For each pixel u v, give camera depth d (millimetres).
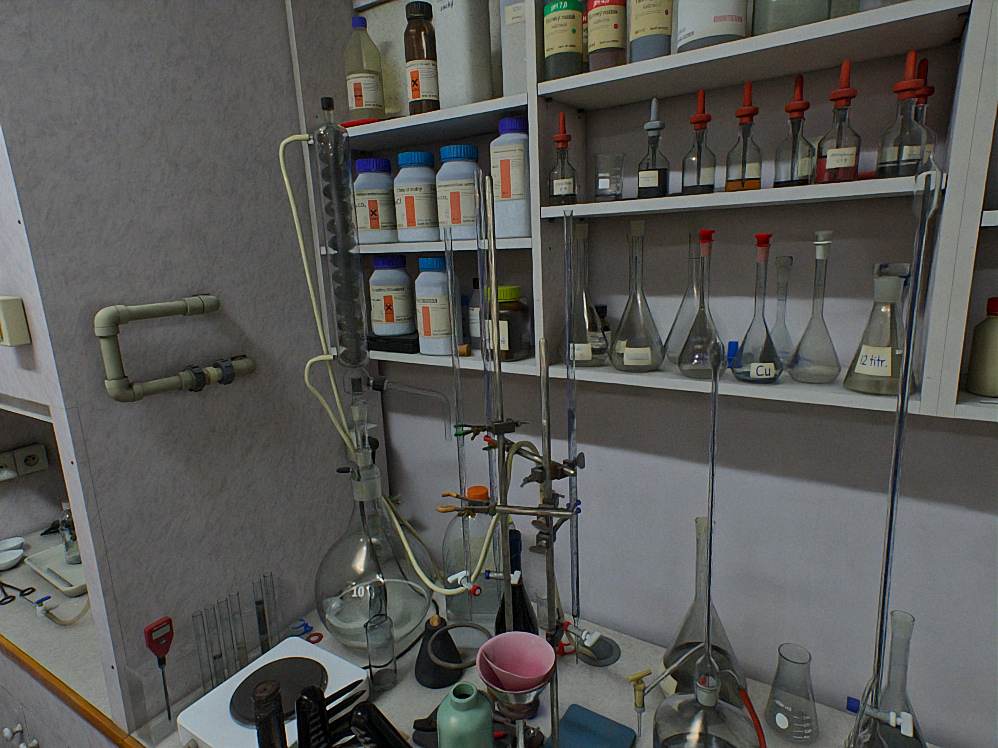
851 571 1089
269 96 1275
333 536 1526
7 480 1929
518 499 1475
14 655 1406
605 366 1102
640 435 1259
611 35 968
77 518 1074
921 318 955
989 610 989
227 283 1227
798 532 1124
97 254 1029
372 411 1605
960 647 1023
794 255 1033
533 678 731
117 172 1045
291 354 1372
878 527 1050
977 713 1030
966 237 750
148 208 1091
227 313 1233
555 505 839
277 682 955
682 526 1250
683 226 1124
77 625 1487
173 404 1156
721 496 1191
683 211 1118
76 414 1022
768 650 1204
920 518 1013
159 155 1100
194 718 1092
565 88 990
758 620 1202
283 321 1346
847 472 1058
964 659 1023
